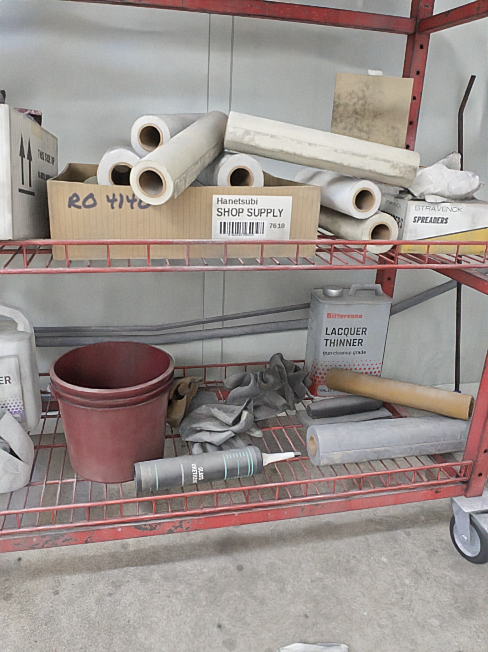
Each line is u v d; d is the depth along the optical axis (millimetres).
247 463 876
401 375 1504
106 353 966
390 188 946
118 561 933
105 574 903
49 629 795
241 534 1013
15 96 1039
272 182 918
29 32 1005
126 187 653
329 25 1023
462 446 969
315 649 781
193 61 1091
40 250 733
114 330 1226
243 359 1368
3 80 1024
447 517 1083
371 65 1176
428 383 1537
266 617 837
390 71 1190
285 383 1082
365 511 1092
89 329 1211
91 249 669
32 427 996
